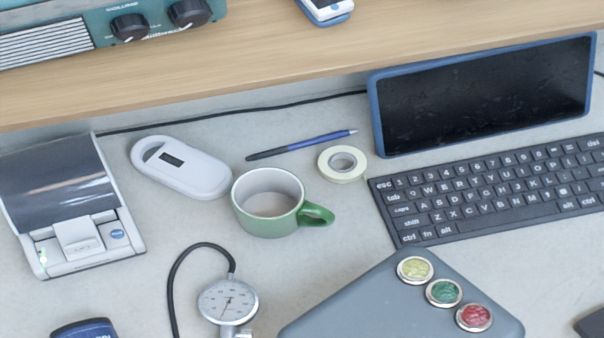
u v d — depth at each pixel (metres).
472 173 1.403
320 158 1.419
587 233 1.369
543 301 1.329
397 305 1.202
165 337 1.332
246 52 1.037
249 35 1.046
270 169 1.335
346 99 1.481
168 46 1.045
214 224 1.401
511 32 1.032
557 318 1.318
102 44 1.027
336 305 1.205
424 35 1.035
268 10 1.059
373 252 1.371
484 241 1.371
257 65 1.029
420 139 1.408
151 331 1.337
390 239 1.379
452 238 1.368
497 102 1.383
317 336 1.189
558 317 1.319
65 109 1.016
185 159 1.423
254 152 1.449
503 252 1.363
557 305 1.326
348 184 1.419
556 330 1.311
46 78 1.034
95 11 0.968
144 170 1.421
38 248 1.342
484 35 1.032
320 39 1.039
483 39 1.030
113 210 1.341
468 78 1.339
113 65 1.037
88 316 1.350
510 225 1.372
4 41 0.971
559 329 1.312
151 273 1.373
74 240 1.330
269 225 1.322
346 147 1.425
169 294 1.352
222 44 1.042
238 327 1.333
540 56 1.334
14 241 1.405
